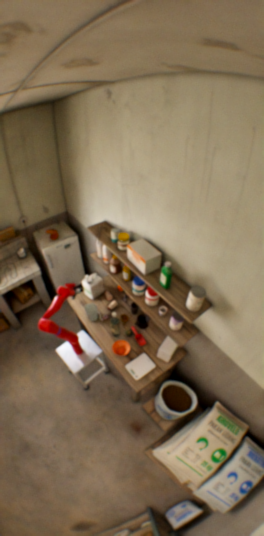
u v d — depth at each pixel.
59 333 1.451
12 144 1.777
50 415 1.958
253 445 1.131
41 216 2.646
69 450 1.668
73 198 2.448
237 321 1.149
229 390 1.487
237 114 0.580
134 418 1.995
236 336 1.202
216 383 1.617
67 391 2.202
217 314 1.281
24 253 2.562
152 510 1.125
